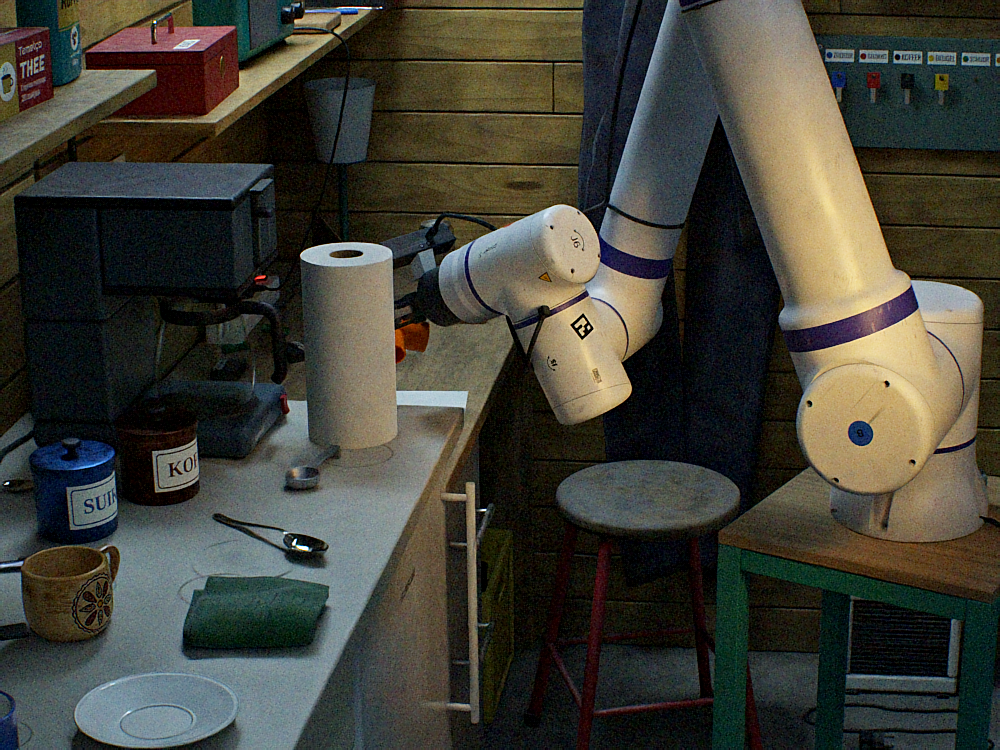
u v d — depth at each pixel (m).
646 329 2.621
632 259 2.564
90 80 2.264
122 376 2.520
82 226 2.420
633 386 3.780
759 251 3.660
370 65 3.762
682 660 3.974
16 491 2.389
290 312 3.573
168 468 2.341
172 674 1.903
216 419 2.512
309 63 3.117
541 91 3.730
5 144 1.945
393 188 3.828
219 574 2.168
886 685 3.805
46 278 2.448
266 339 3.426
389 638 2.344
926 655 3.778
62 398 2.493
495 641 3.771
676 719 3.744
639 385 3.786
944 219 3.689
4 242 2.566
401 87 3.766
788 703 3.793
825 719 2.913
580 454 3.933
